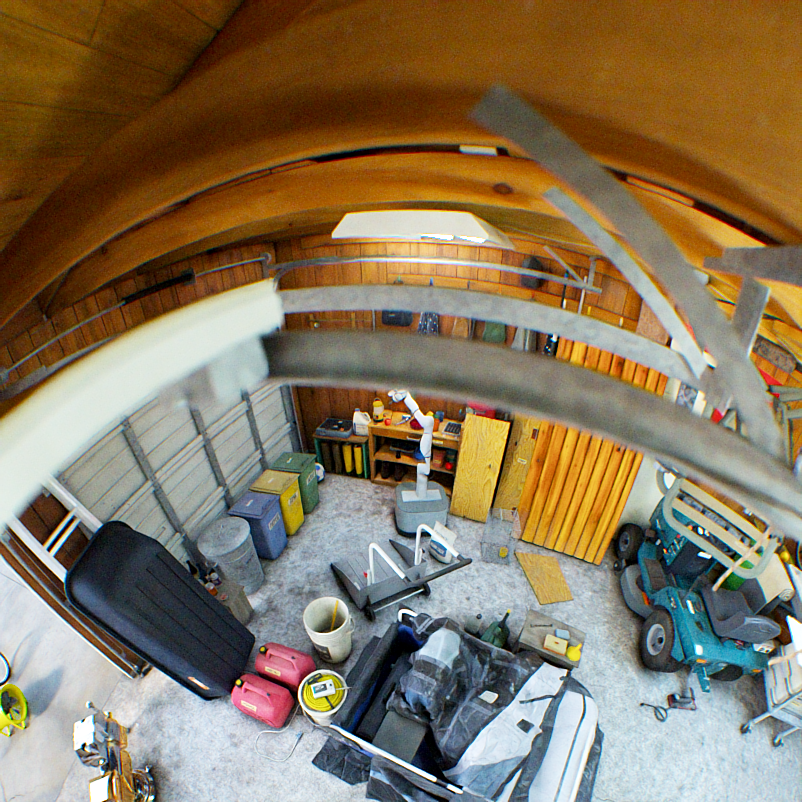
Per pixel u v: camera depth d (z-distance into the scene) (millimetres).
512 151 255
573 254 1420
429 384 286
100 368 128
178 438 2267
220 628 2306
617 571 3030
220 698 2575
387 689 2432
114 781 1858
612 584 3019
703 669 2259
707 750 2216
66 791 2186
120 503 2024
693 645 1983
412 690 2051
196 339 175
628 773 2201
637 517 3014
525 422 2794
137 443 1922
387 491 3674
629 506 2972
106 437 1675
